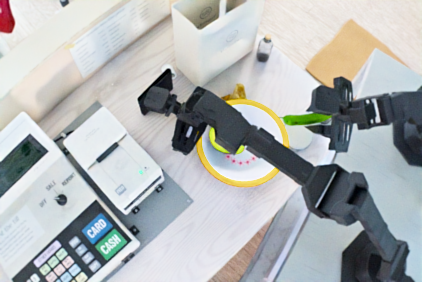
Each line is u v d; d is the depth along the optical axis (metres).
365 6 2.282
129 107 0.934
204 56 0.830
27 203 0.773
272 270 1.420
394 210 0.919
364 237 0.883
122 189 0.740
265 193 0.860
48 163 0.793
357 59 2.098
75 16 0.812
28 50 0.776
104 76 0.967
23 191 0.783
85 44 0.847
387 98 0.578
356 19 2.229
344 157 0.974
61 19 0.809
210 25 0.736
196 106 0.668
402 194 0.936
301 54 2.099
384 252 0.678
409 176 0.956
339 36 2.152
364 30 2.184
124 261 0.789
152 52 0.997
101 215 0.766
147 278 0.781
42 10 2.207
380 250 0.683
